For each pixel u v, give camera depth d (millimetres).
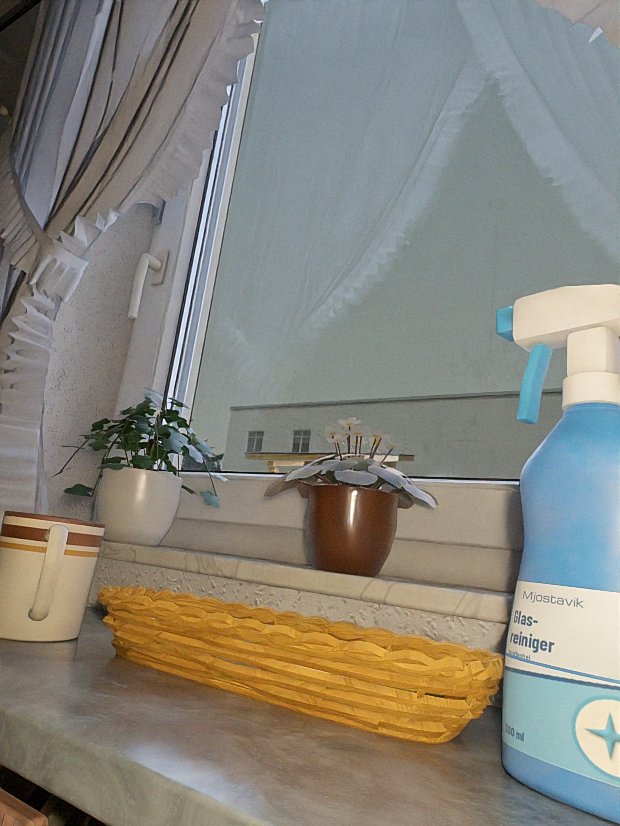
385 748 285
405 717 302
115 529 723
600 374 287
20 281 835
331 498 579
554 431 294
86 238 837
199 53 791
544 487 284
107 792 227
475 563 648
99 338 1072
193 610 379
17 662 364
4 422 773
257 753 254
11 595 436
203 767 230
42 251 808
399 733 304
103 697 311
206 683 368
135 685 345
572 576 263
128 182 816
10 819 271
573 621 255
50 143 877
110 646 455
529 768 253
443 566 666
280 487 634
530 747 255
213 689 359
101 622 571
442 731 300
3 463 737
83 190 822
